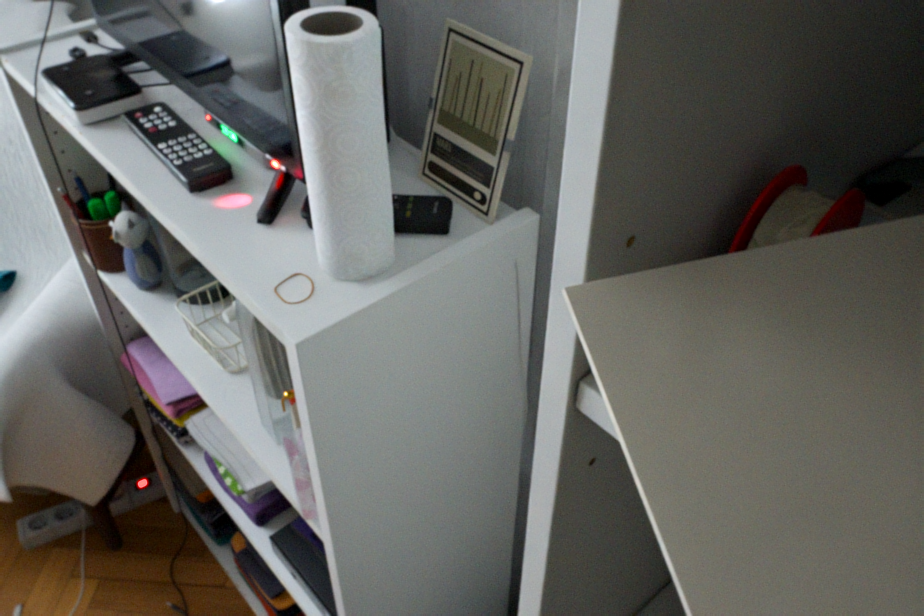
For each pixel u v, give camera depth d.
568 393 0.325
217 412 1.048
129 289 1.221
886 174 0.397
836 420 0.263
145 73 1.038
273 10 0.667
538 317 0.942
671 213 0.304
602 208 0.269
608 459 0.391
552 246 0.864
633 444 0.251
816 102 0.341
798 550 0.241
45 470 1.413
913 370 0.275
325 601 1.139
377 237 0.704
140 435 1.759
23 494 1.801
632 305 0.275
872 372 0.273
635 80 0.244
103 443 1.405
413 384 0.794
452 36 0.768
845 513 0.248
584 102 0.248
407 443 0.842
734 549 0.239
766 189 0.316
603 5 0.226
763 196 0.315
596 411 0.321
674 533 0.239
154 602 1.610
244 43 0.736
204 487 1.482
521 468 1.138
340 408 0.735
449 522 1.000
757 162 0.332
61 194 1.176
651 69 0.247
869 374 0.273
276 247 0.762
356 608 0.952
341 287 0.718
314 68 0.594
